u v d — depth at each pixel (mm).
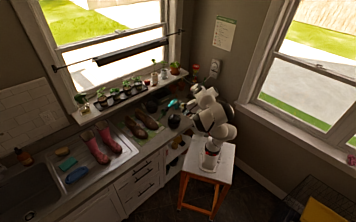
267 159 2069
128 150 1511
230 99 2050
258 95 1881
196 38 1994
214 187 2181
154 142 1578
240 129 2152
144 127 1693
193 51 2113
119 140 1581
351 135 1453
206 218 1999
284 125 1739
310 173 1764
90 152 1477
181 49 2032
